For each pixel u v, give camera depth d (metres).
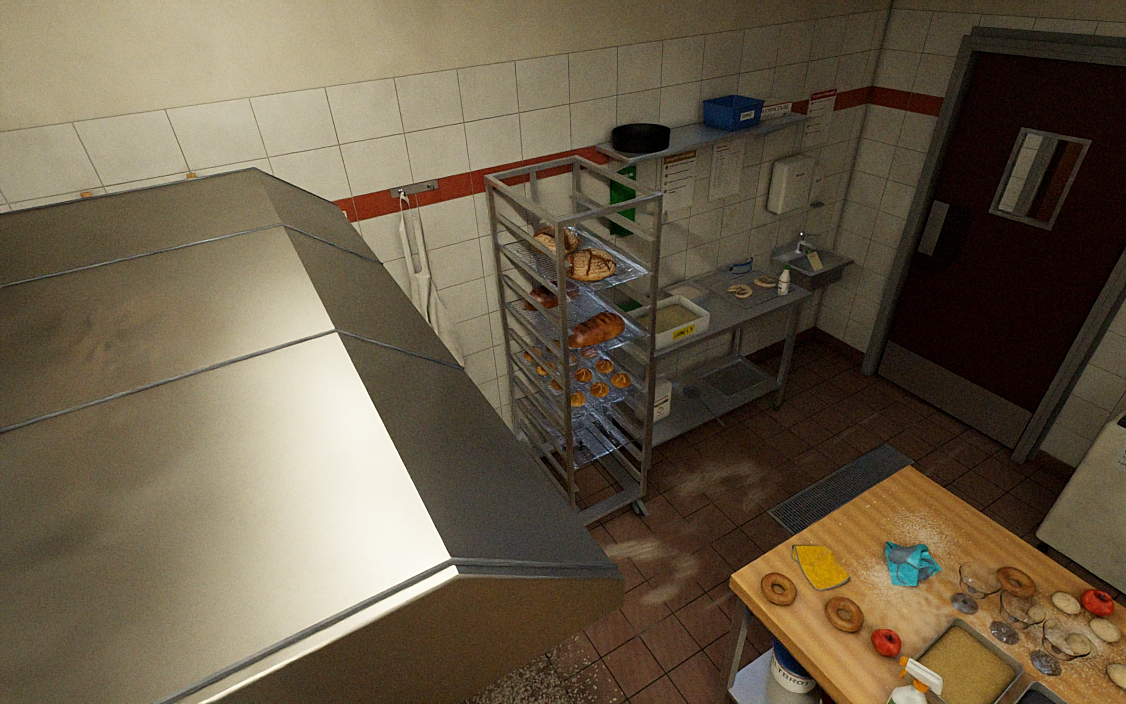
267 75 1.978
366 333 1.018
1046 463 3.334
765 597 1.811
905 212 3.588
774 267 3.881
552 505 0.814
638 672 2.522
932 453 3.490
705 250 3.468
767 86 3.106
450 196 2.507
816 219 3.863
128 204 1.505
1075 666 1.606
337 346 0.917
